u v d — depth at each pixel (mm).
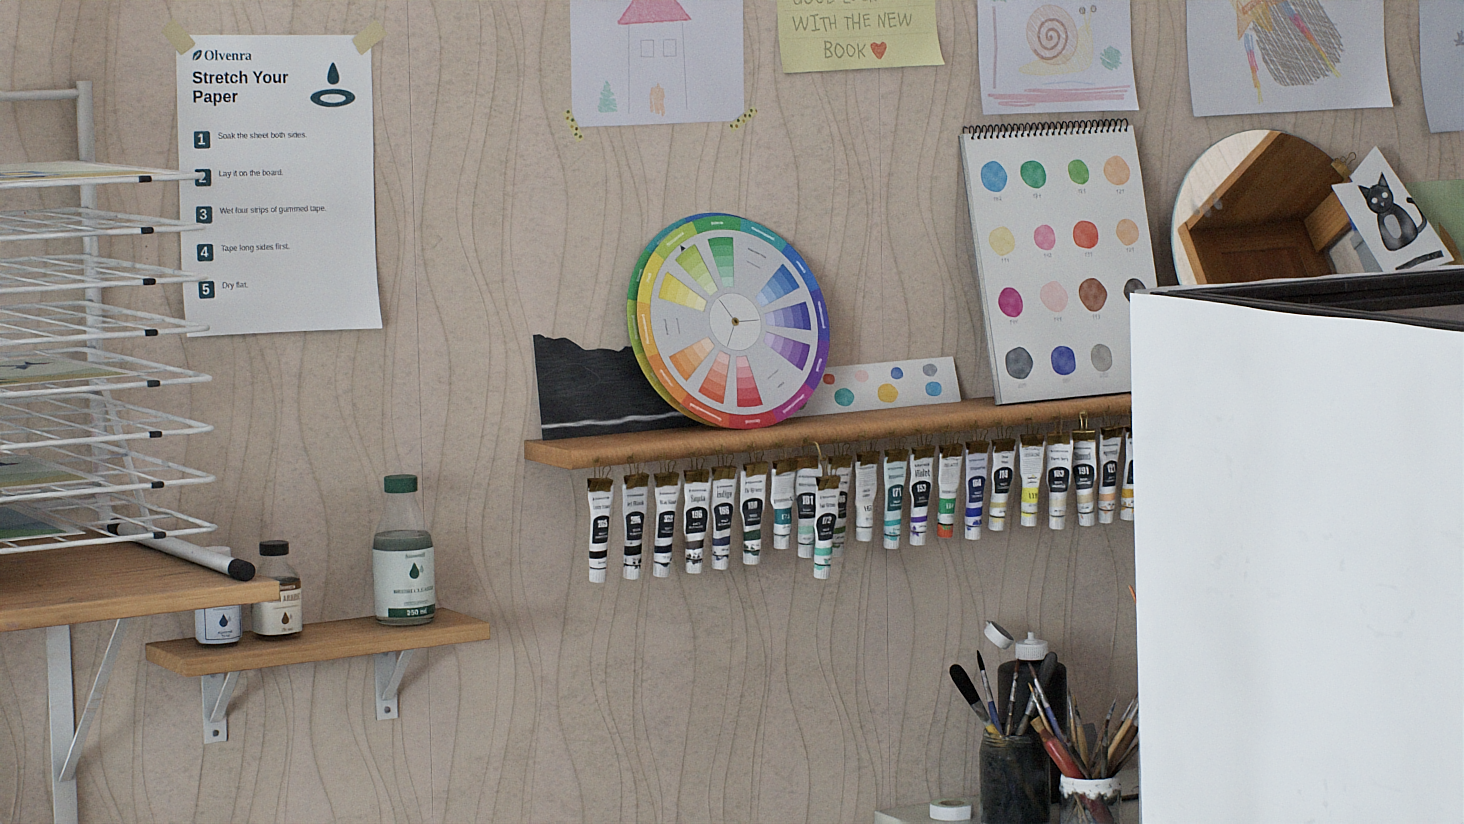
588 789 3791
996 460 3871
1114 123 4060
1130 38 4056
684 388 3734
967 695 3841
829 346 3893
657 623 3815
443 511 3671
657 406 3774
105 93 3442
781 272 3824
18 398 3386
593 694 3783
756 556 3729
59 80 3418
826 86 3859
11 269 3411
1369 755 2812
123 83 3451
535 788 3758
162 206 3483
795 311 3822
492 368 3684
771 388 3786
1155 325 3017
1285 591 2855
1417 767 2756
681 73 3764
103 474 3204
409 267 3625
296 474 3583
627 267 3754
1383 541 2775
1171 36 4090
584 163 3717
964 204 3966
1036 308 3956
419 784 3687
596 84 3714
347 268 3583
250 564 3150
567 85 3698
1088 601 4106
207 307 3507
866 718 3964
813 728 3929
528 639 3736
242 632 3560
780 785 3914
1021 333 3941
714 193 3800
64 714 3476
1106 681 4130
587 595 3767
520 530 3719
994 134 3959
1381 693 2794
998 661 4049
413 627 3568
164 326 3496
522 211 3685
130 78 3454
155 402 3499
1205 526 2978
